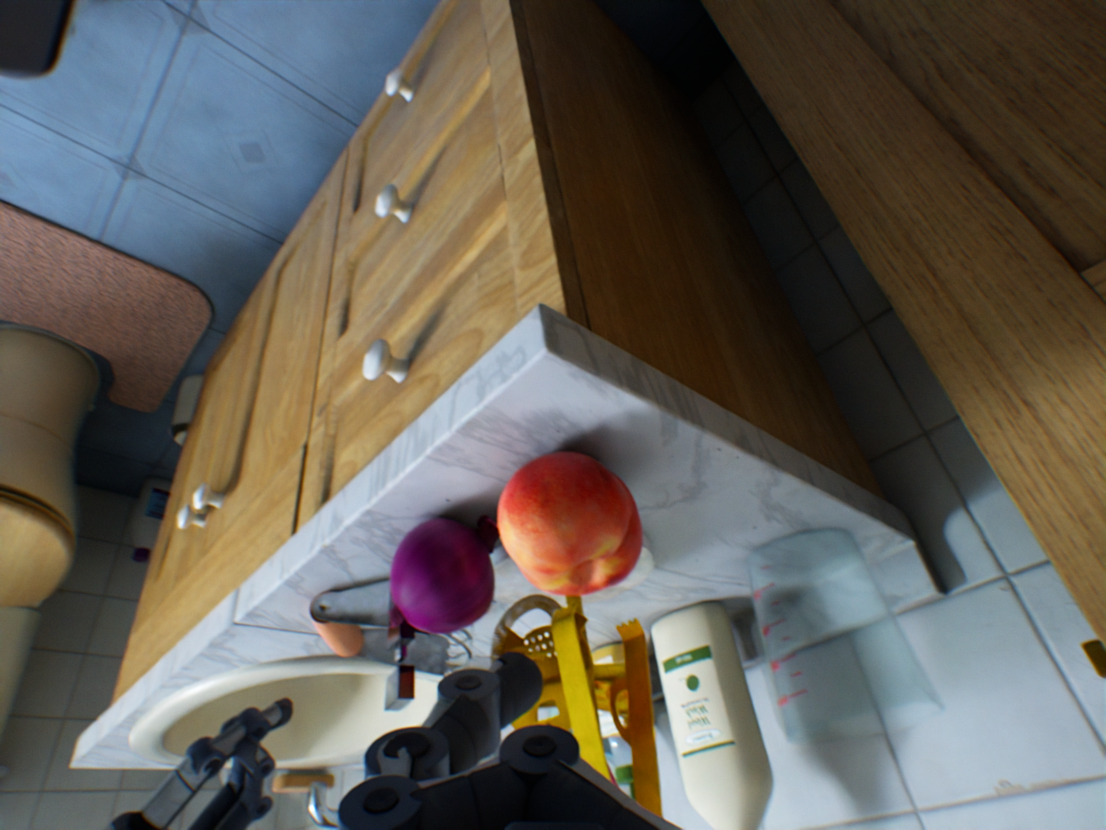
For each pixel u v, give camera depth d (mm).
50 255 1193
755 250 820
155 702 703
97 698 1567
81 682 1562
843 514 526
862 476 614
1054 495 398
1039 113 502
